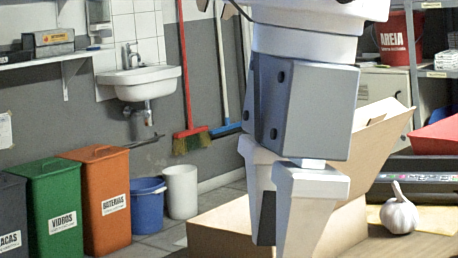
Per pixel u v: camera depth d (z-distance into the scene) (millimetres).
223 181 4475
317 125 356
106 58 3851
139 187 3874
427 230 992
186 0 4319
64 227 3265
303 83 353
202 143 4314
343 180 349
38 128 3535
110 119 3862
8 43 3436
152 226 3693
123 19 3947
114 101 3887
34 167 3326
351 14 352
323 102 357
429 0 3267
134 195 3653
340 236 936
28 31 3518
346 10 351
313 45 362
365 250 942
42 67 3567
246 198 1013
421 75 3264
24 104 3484
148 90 3674
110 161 3463
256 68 382
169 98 4183
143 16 4054
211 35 4464
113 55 3886
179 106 4238
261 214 404
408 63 3466
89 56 3779
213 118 4445
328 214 356
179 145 4194
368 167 923
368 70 3431
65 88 3648
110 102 3867
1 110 3393
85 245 3458
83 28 3759
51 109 3595
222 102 4511
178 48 4253
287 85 352
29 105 3504
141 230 3677
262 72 393
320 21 361
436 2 3185
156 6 4130
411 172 1153
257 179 405
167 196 3895
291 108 352
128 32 3969
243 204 1008
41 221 3182
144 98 3670
